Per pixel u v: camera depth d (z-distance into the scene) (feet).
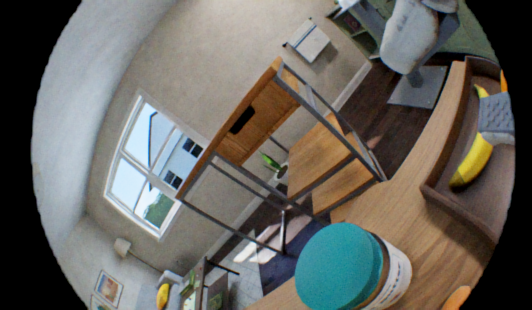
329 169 2.841
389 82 5.163
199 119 6.460
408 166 0.735
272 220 6.243
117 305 3.683
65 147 3.260
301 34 5.825
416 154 0.724
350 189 3.144
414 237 0.517
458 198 0.410
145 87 5.700
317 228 4.321
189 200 7.362
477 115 0.420
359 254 0.347
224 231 8.105
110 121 5.731
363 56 6.616
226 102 6.441
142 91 5.675
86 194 6.190
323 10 5.806
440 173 0.529
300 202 5.608
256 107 2.369
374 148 4.313
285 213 5.860
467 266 0.209
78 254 3.828
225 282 4.943
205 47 5.696
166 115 6.157
